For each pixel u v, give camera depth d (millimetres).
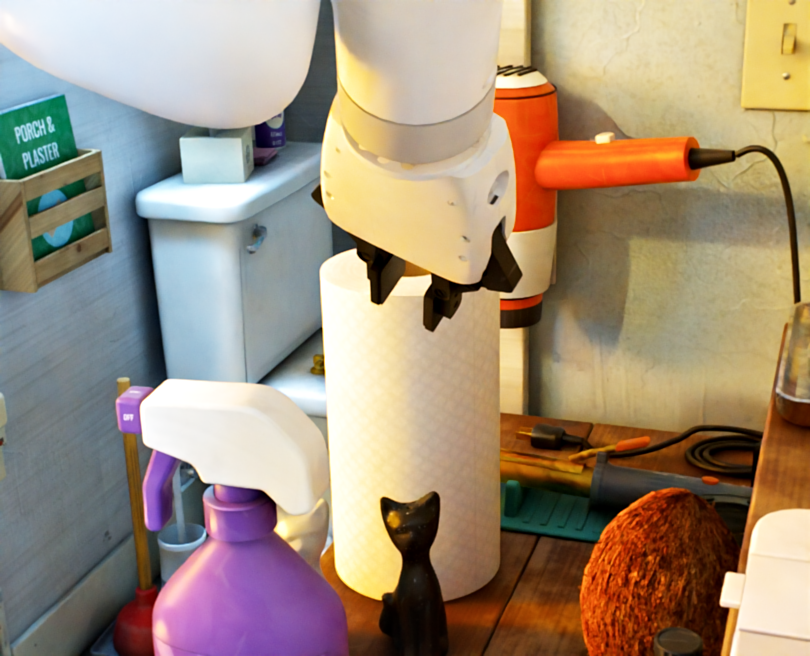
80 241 2131
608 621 746
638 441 1002
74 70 499
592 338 1192
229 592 597
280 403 585
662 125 1106
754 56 1056
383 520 826
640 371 1187
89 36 479
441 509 887
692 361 1168
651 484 997
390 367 850
